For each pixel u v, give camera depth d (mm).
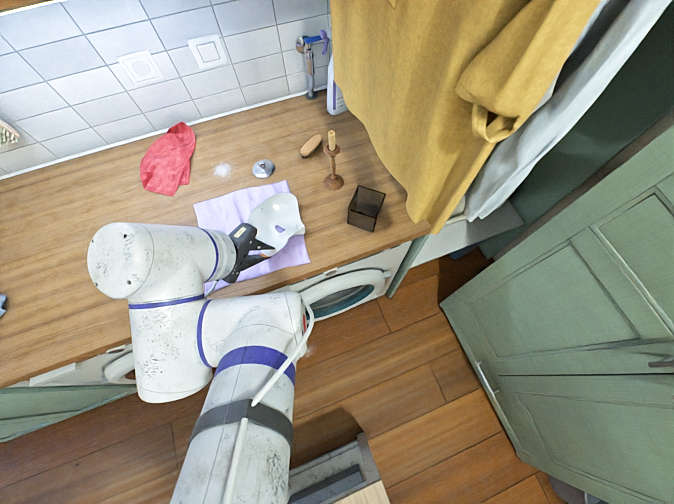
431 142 363
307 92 999
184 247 414
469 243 1303
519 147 339
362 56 482
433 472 1305
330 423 1383
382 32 386
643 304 569
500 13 223
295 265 746
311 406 1412
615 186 548
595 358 721
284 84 948
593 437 820
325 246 769
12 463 1302
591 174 985
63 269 740
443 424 1382
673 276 509
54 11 599
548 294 811
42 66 670
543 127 303
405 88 387
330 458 1212
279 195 785
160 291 389
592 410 792
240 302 418
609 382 704
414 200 466
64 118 786
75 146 864
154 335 386
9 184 848
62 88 725
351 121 949
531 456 1181
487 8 225
